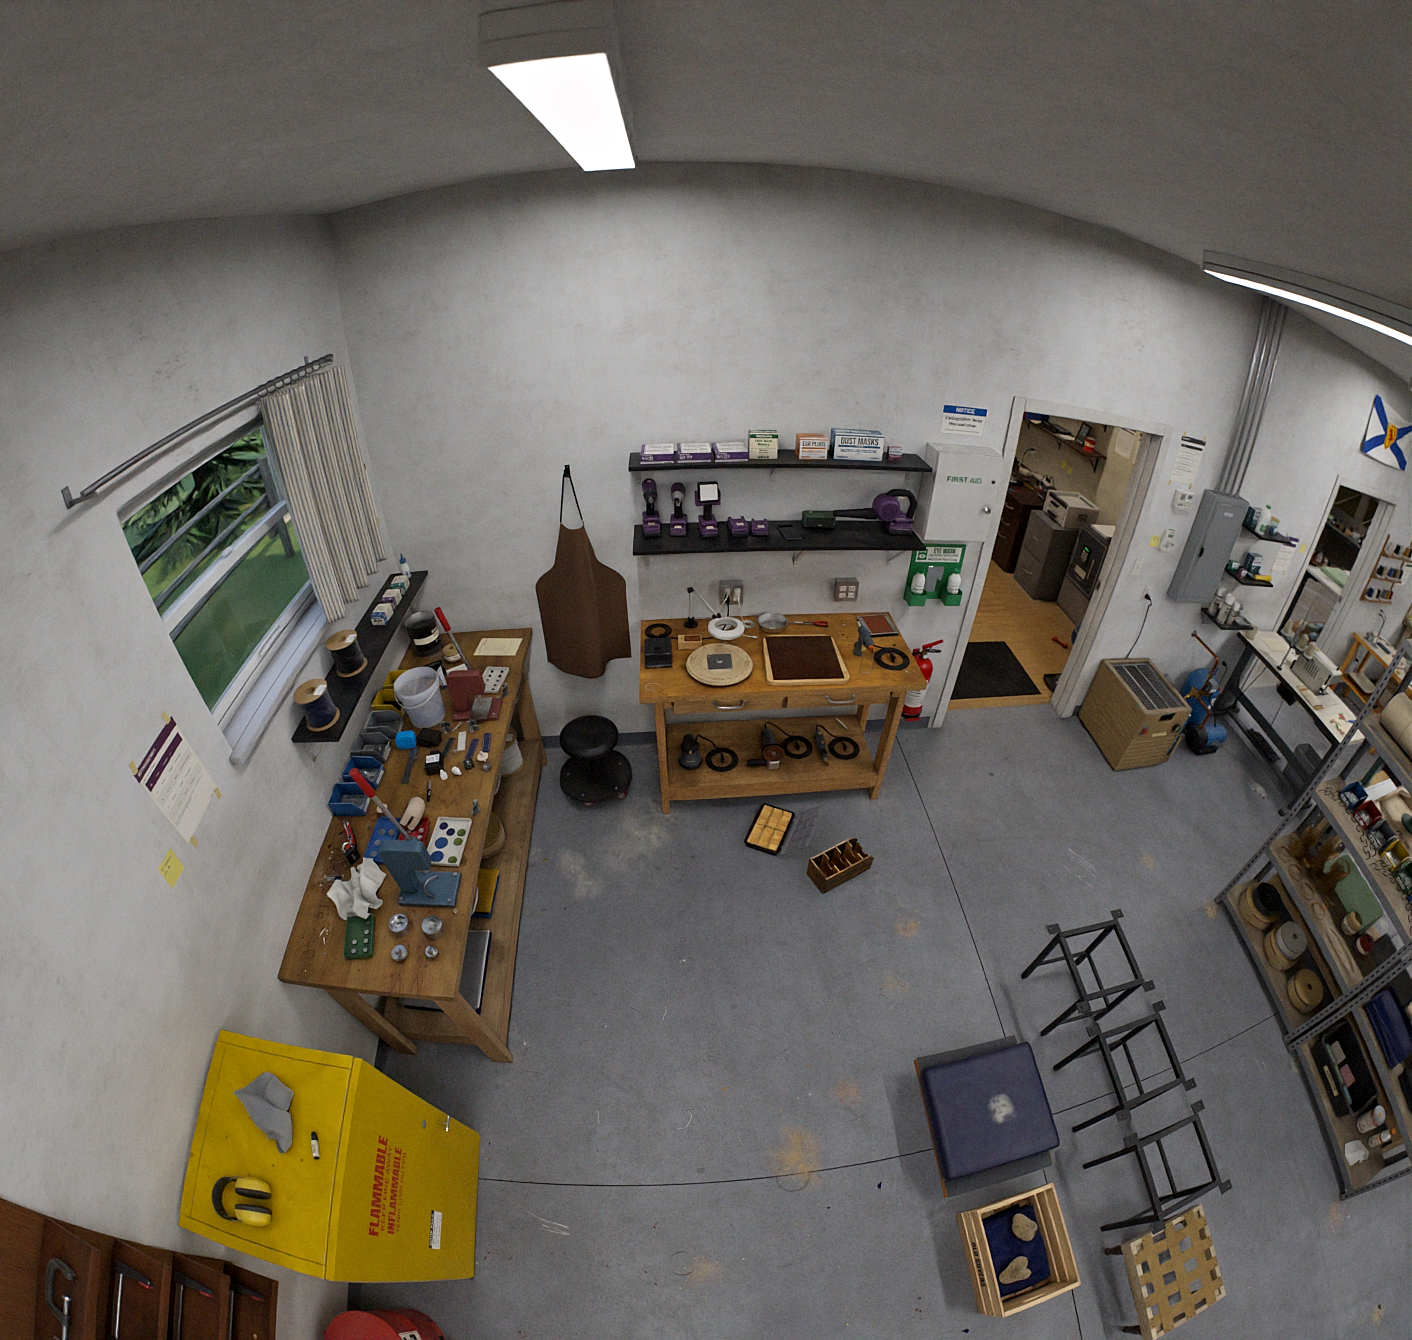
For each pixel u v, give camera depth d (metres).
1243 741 3.567
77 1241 0.373
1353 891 2.079
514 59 0.486
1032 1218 1.490
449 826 2.056
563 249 1.961
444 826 2.052
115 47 0.164
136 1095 0.804
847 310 2.192
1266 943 2.194
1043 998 2.337
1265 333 2.056
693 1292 1.476
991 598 5.013
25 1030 0.559
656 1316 1.395
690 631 3.025
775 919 2.759
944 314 2.198
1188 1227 1.212
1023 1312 1.262
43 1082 0.552
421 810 2.032
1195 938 2.442
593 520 2.740
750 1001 2.438
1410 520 2.795
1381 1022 1.310
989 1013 2.316
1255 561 2.948
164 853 1.138
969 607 3.177
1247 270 1.340
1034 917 2.678
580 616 2.879
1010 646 4.460
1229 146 0.510
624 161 1.328
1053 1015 2.264
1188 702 3.559
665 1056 2.241
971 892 2.824
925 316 2.206
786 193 1.870
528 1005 2.395
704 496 2.554
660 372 2.330
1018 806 3.241
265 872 1.585
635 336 2.223
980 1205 1.657
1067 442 4.675
